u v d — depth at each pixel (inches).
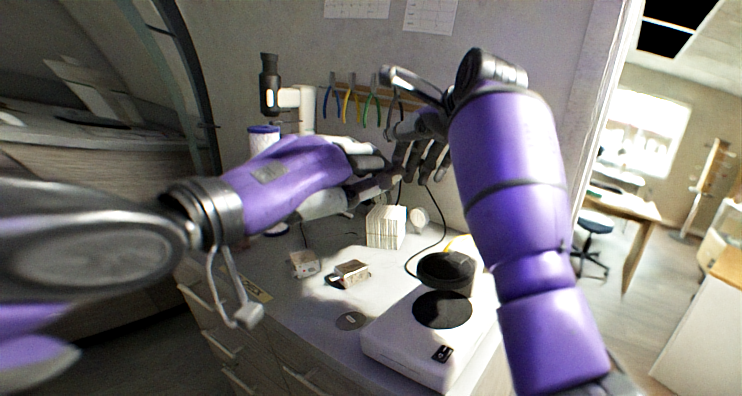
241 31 29.80
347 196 14.84
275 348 18.15
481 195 10.94
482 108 11.46
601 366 9.77
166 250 7.65
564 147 25.43
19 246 5.84
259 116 34.35
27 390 31.10
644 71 165.97
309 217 13.44
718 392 54.57
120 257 6.81
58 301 6.61
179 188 8.45
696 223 192.01
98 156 30.15
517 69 14.67
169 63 35.60
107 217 6.46
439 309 17.20
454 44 24.67
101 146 29.60
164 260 7.68
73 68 33.06
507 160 10.87
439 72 26.02
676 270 127.03
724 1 64.67
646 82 168.10
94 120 33.14
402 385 13.93
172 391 32.72
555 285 10.57
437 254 16.98
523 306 9.95
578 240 130.45
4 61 35.00
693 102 165.25
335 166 13.90
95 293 6.80
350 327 16.19
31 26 35.49
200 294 20.15
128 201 7.42
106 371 33.26
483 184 10.96
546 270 10.62
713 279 52.40
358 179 33.31
